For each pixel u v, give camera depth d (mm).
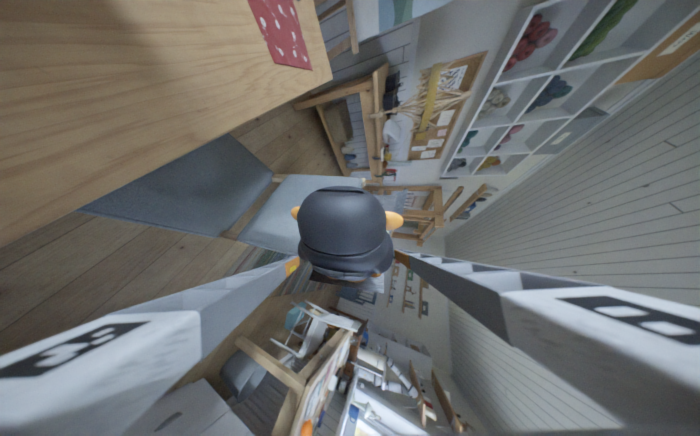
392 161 1929
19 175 113
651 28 678
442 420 1456
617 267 861
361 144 1800
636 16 697
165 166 340
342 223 70
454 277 54
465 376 2016
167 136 179
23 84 110
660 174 775
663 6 654
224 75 219
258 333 1285
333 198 72
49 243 438
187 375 834
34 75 112
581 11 716
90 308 519
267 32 265
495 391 1511
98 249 513
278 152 1148
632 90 905
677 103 764
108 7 133
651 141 824
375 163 1556
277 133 1109
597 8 647
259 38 255
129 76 149
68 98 125
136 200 307
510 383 1370
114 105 144
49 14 113
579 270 1029
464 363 2090
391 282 3325
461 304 52
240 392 965
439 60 994
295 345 1903
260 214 472
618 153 945
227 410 725
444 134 1431
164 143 177
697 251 645
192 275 775
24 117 112
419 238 2665
